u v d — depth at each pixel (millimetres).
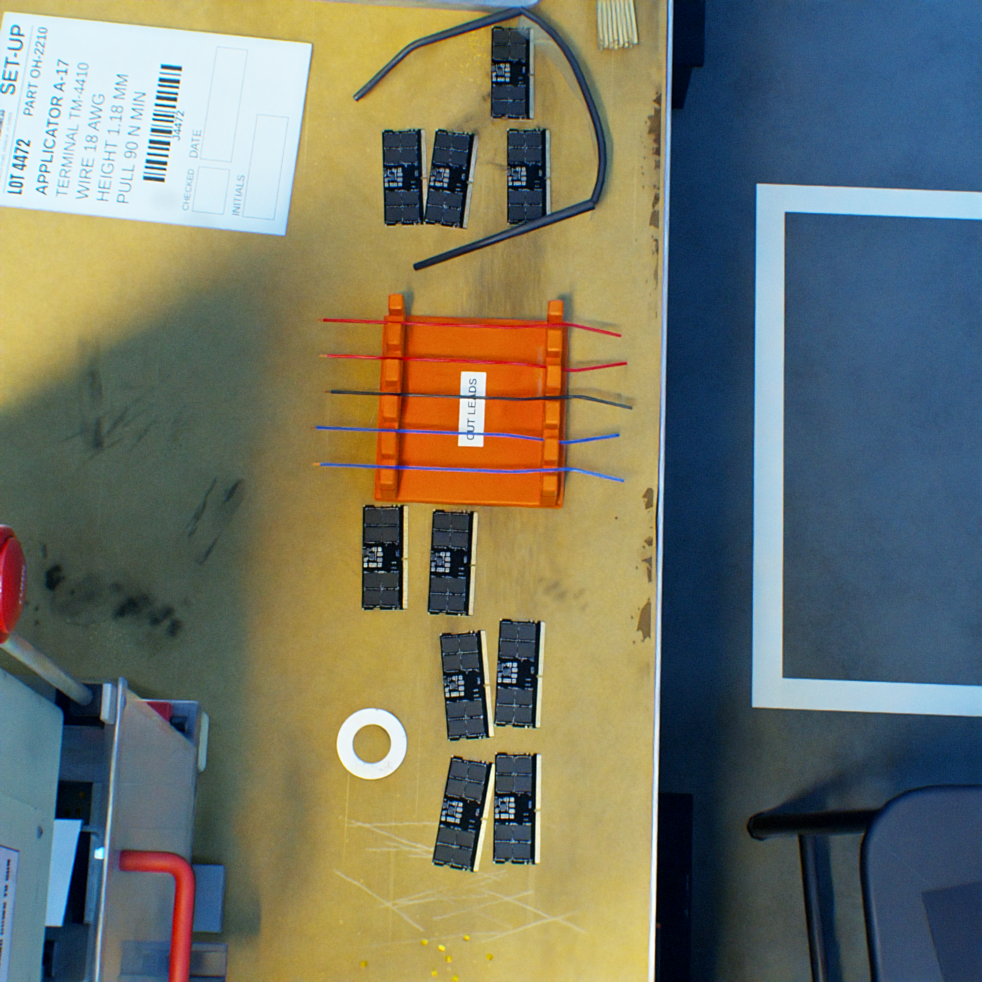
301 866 1289
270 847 1291
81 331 1371
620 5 1418
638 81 1416
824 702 2078
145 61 1416
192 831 1254
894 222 2202
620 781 1302
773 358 2164
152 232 1388
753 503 2127
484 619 1326
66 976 1204
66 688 892
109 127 1404
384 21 1426
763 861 2041
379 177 1398
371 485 1347
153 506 1343
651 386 1364
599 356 1369
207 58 1417
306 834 1293
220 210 1391
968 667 2088
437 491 1338
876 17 2258
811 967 1860
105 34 1421
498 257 1385
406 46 1384
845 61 2246
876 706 2078
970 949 1560
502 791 1298
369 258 1384
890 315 2177
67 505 1343
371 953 1276
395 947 1277
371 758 1305
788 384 2158
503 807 1295
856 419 2150
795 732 2071
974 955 1559
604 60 1420
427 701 1314
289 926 1280
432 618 1326
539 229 1389
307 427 1356
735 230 2198
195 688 1315
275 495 1345
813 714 2076
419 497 1337
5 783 836
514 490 1339
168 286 1379
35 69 1414
